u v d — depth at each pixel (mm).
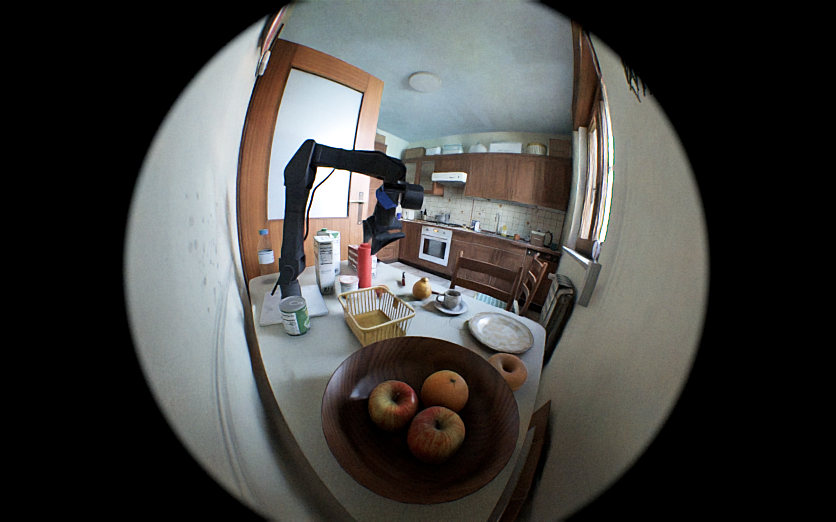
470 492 83
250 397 156
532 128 1930
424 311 559
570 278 1034
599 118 595
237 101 195
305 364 291
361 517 73
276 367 260
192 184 89
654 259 179
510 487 228
